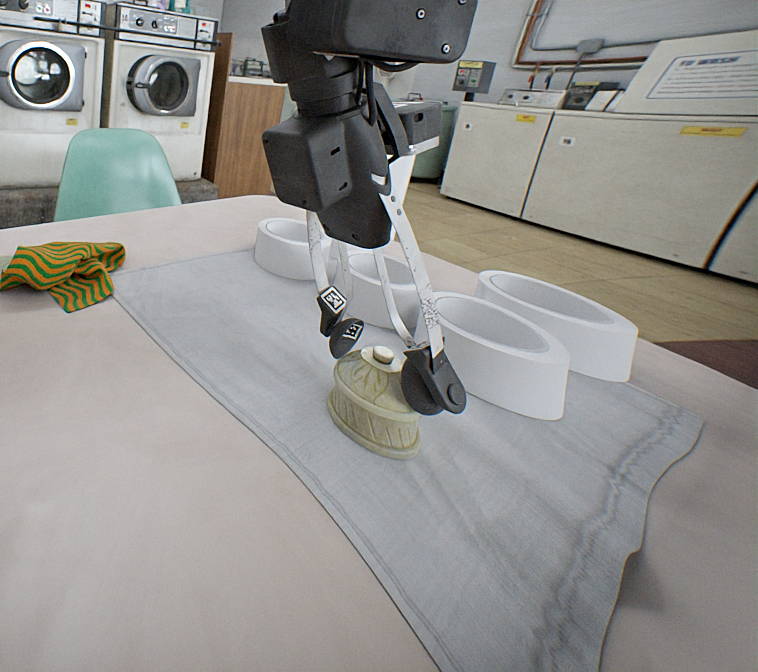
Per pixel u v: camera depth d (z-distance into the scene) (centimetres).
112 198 113.0
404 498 30.3
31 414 32.6
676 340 222.4
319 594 25.2
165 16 255.9
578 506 33.4
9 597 24.0
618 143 324.8
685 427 44.6
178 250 63.2
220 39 295.4
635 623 29.9
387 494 30.2
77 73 236.6
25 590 24.1
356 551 27.1
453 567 28.0
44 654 22.7
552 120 348.6
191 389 36.8
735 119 301.3
